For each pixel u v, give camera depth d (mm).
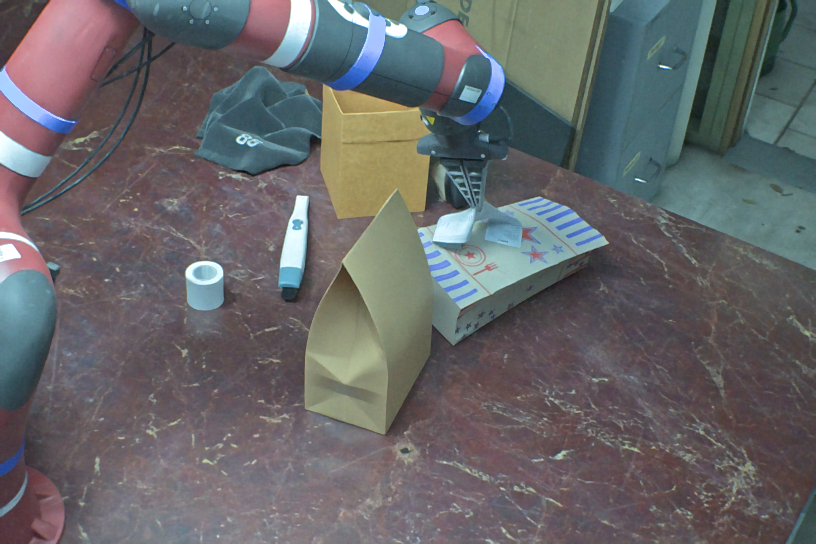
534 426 1690
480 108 1473
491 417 1698
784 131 3761
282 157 2128
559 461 1641
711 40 3543
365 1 3106
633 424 1705
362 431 1662
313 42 1301
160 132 2207
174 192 2065
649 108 2996
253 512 1538
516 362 1790
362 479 1594
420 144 1730
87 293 1847
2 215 1373
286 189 2093
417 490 1586
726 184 3496
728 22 3389
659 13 2753
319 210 2052
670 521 1570
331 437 1649
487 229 1875
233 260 1932
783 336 1875
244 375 1731
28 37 1374
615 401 1739
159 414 1660
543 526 1551
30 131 1377
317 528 1525
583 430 1690
